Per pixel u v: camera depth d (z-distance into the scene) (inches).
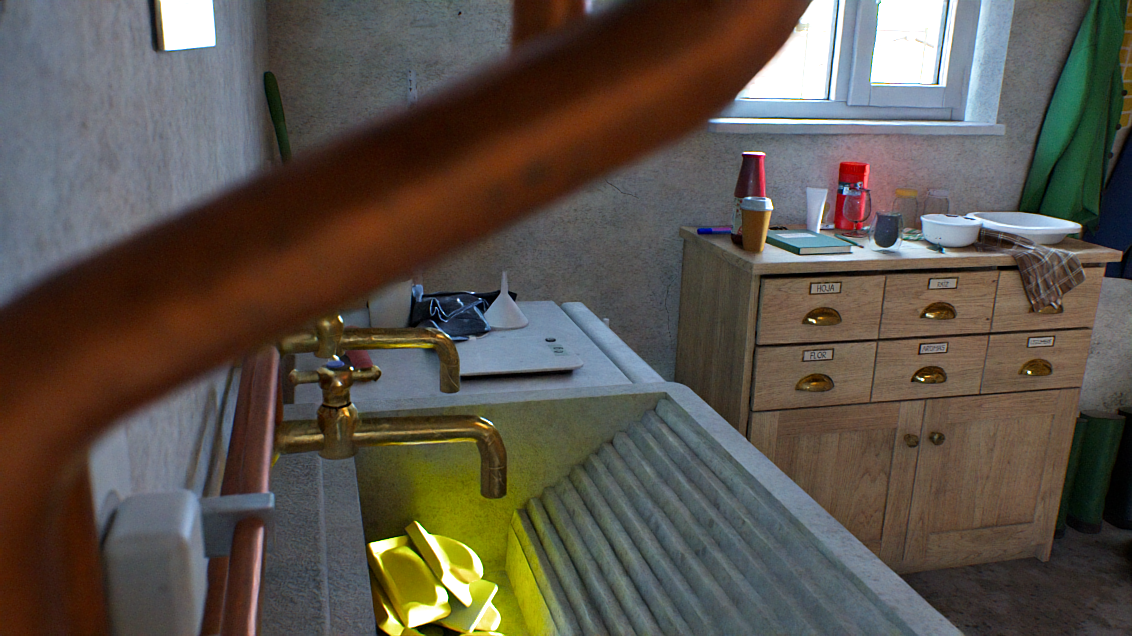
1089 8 101.47
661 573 42.51
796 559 38.75
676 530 44.39
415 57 89.09
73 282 3.38
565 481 53.07
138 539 10.46
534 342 63.79
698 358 98.59
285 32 85.54
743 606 38.17
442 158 3.46
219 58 34.09
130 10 16.45
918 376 92.37
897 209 107.46
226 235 3.37
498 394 52.78
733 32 3.58
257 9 66.82
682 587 40.75
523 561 50.23
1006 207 111.31
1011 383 96.18
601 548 46.14
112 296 3.32
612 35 3.56
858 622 34.48
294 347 38.94
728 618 37.84
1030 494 101.50
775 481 43.17
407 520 52.10
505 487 32.11
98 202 13.19
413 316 67.59
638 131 3.64
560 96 3.52
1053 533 104.64
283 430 29.42
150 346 3.35
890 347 91.04
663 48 3.57
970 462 98.07
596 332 69.48
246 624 14.79
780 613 36.84
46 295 3.37
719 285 92.69
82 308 3.31
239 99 43.95
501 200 3.58
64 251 11.26
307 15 85.63
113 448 11.47
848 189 100.10
